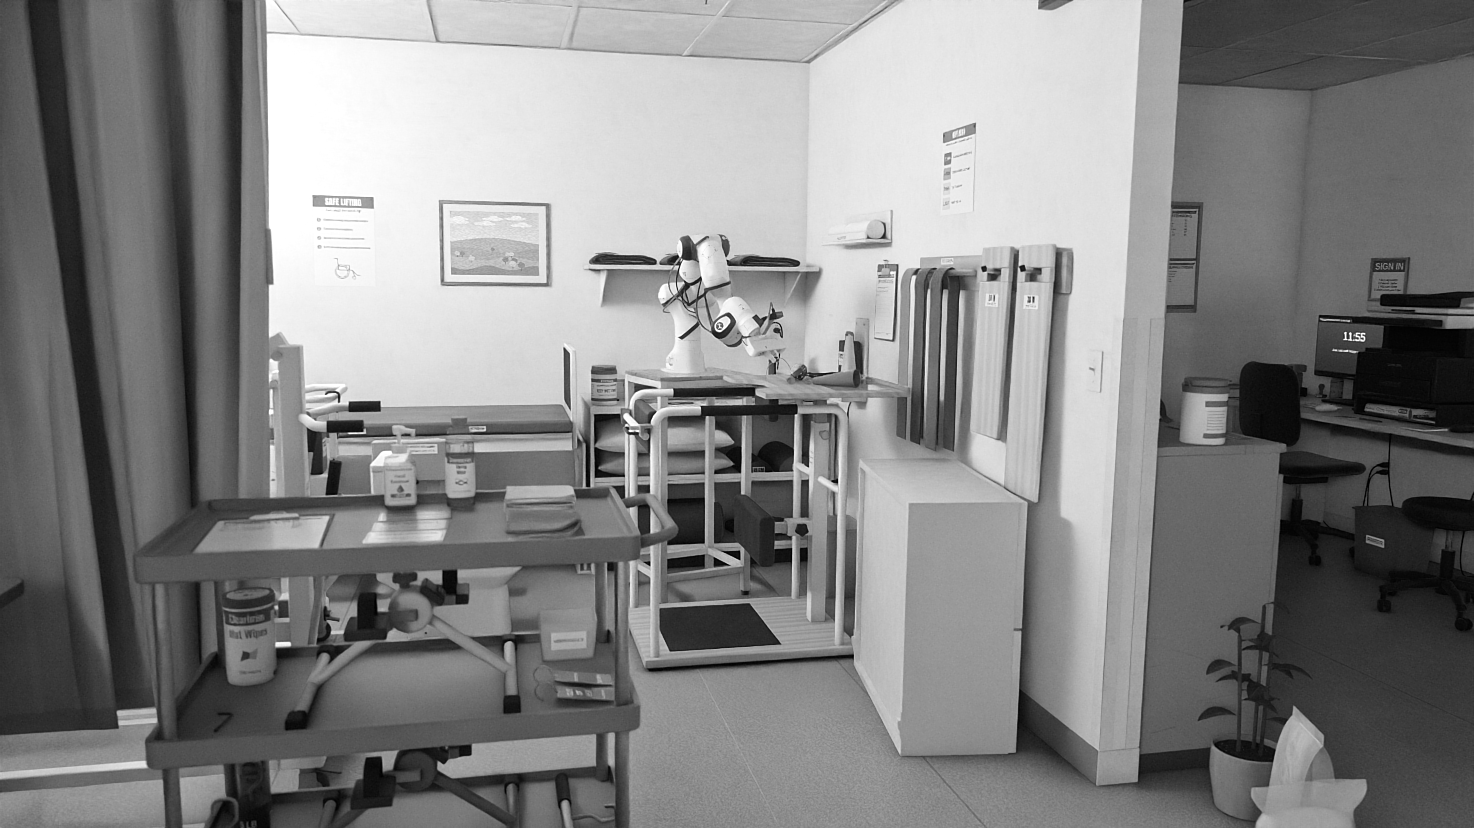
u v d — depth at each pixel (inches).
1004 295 133.54
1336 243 239.89
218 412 100.94
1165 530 118.37
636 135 214.92
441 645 98.84
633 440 171.33
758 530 157.55
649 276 219.06
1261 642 108.83
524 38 201.22
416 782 89.17
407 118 205.25
